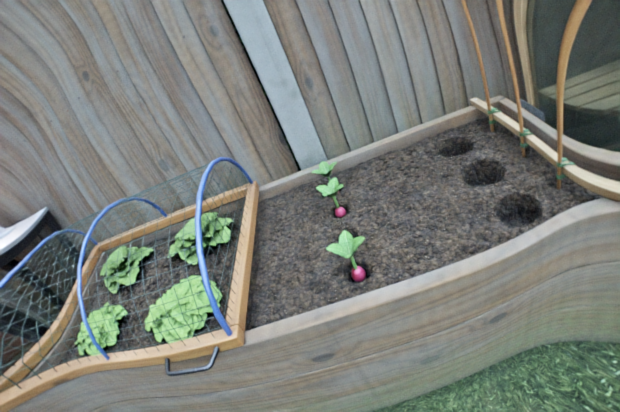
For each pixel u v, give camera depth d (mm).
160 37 953
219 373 668
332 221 901
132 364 646
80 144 1100
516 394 693
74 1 859
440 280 572
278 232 956
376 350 654
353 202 928
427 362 699
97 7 867
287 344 625
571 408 667
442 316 615
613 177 611
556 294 634
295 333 609
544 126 792
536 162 751
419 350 669
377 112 1115
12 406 695
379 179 979
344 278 717
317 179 1114
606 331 706
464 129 1012
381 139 1164
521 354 753
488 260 561
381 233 788
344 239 700
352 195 952
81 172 1158
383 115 1124
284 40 981
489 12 946
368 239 785
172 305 795
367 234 801
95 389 721
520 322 671
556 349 735
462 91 1097
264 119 1108
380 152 1077
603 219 526
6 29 900
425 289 572
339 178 1066
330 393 736
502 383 719
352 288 683
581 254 572
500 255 557
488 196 745
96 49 937
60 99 1006
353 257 756
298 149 1127
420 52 1022
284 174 1214
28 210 1215
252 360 646
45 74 957
